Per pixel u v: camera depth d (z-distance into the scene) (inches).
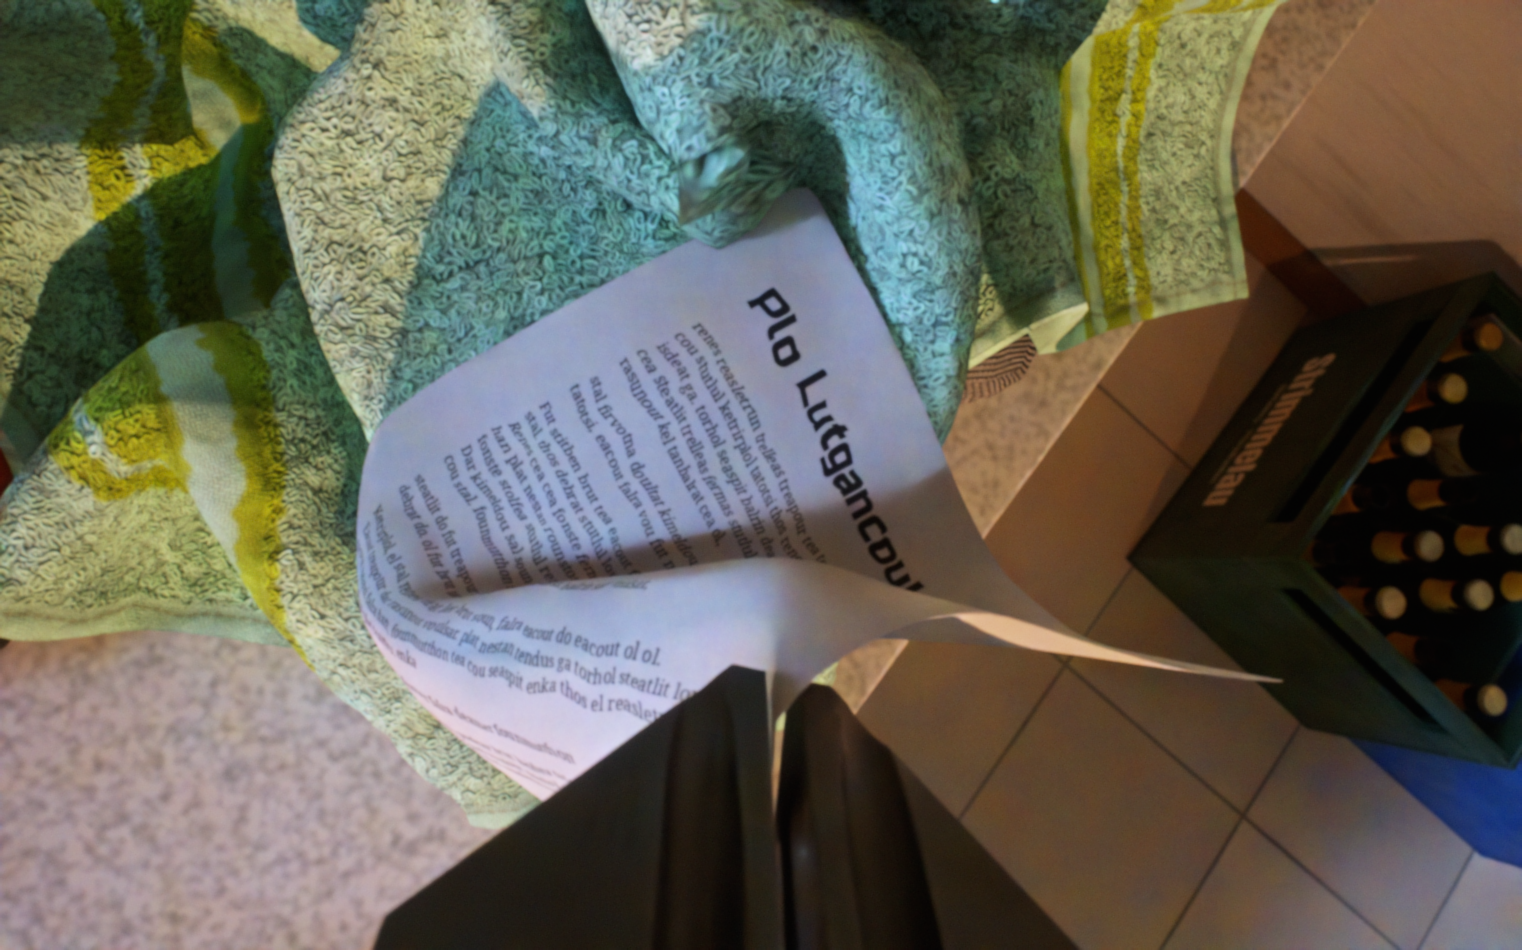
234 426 8.20
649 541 7.87
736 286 7.72
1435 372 50.41
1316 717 50.80
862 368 7.97
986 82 8.49
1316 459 44.74
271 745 9.85
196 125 8.43
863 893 3.98
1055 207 10.56
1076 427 51.56
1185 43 11.62
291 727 9.91
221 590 9.69
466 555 7.91
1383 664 42.30
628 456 7.69
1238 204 52.53
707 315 7.66
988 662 49.37
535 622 6.40
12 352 8.42
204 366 8.21
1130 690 50.88
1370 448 41.88
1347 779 53.11
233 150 8.84
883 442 8.15
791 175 7.89
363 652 9.05
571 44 7.71
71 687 9.53
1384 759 52.28
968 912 3.83
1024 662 49.78
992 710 49.19
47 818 9.39
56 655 9.52
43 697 9.47
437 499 8.10
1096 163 11.45
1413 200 46.39
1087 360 12.17
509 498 8.05
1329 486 42.05
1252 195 52.29
